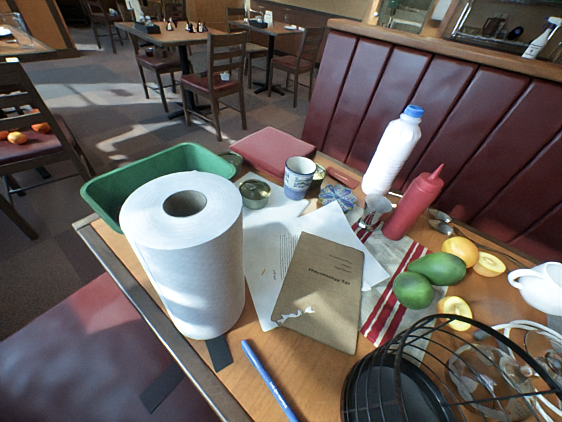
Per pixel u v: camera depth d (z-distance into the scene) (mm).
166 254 205
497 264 481
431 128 900
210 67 1742
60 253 1216
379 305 428
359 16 3612
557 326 437
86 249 1248
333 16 3832
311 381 336
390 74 911
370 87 972
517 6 2630
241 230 267
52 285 1097
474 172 873
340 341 374
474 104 798
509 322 434
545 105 703
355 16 3645
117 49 3918
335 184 679
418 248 537
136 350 579
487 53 724
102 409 500
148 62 2207
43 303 1038
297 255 481
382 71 930
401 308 429
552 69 657
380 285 458
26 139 1106
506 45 2825
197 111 2449
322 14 3920
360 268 475
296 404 316
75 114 2243
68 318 615
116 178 492
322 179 642
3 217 1333
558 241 806
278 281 440
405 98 913
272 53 2967
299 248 494
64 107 2317
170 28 1925
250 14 4759
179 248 203
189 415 505
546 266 436
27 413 487
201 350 349
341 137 1137
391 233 533
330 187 627
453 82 808
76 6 4595
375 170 596
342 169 739
